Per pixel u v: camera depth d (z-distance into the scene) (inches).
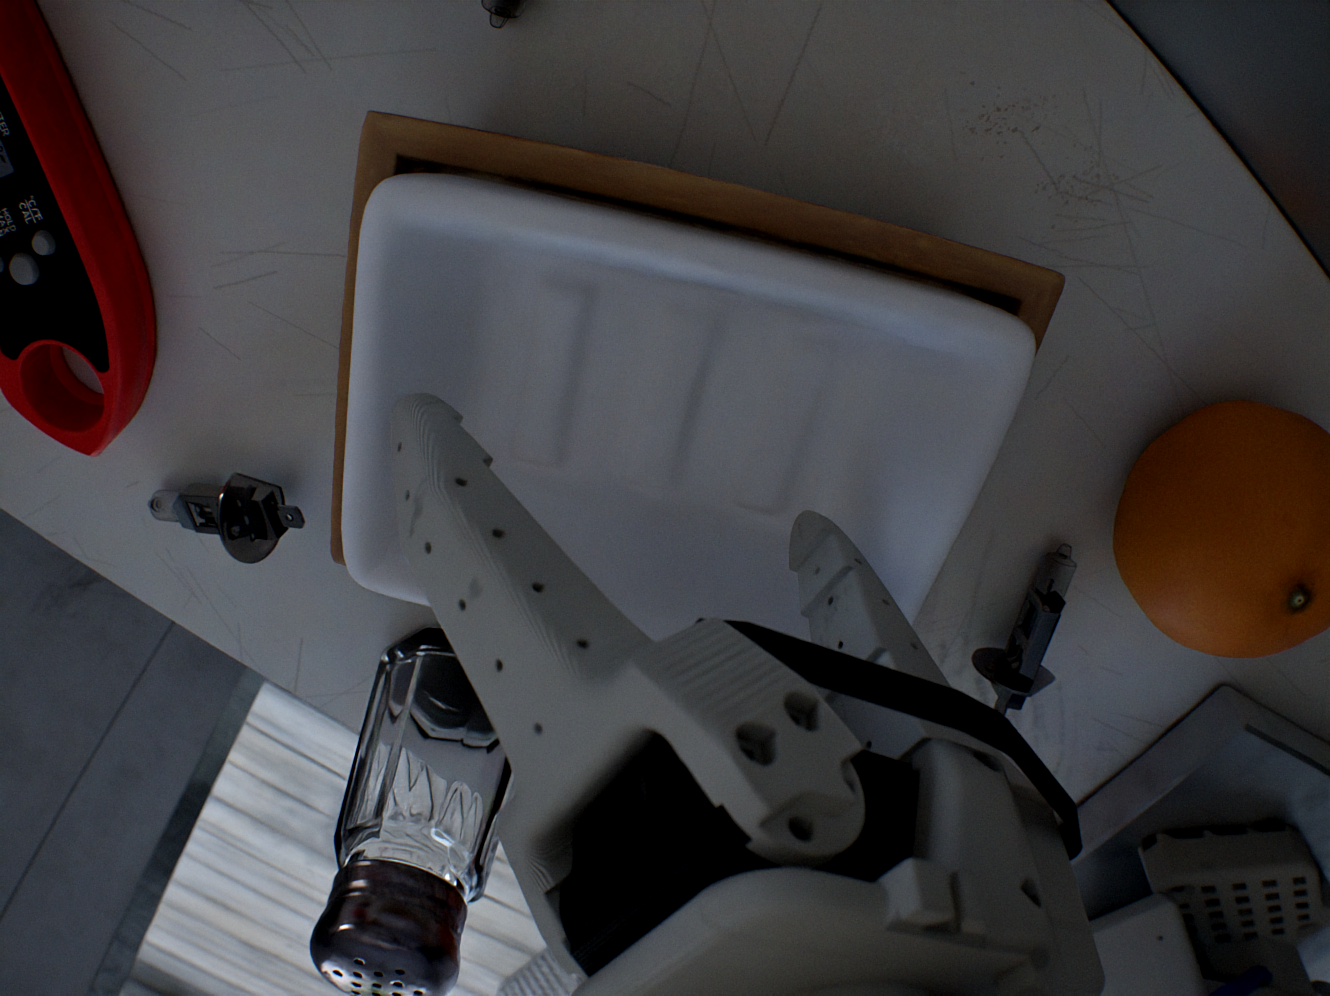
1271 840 10.41
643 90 7.21
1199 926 10.71
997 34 6.77
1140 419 8.50
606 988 4.14
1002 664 9.67
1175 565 7.43
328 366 8.70
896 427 7.25
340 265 8.14
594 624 4.90
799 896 3.60
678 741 4.10
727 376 7.53
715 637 4.60
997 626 9.95
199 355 8.70
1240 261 7.57
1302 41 6.23
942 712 4.84
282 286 8.27
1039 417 8.56
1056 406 8.49
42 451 9.43
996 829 4.43
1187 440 7.63
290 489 9.50
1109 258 7.68
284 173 7.69
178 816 42.80
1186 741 10.30
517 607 4.80
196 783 44.64
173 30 7.02
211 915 88.37
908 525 7.18
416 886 7.99
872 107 7.17
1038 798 5.33
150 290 8.25
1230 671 10.18
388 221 5.85
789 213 6.23
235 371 8.78
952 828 4.30
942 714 4.83
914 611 7.37
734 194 6.18
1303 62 6.35
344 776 73.36
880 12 6.76
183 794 43.75
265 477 9.43
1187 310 7.87
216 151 7.60
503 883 80.05
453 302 6.86
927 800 4.58
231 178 7.73
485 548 4.99
